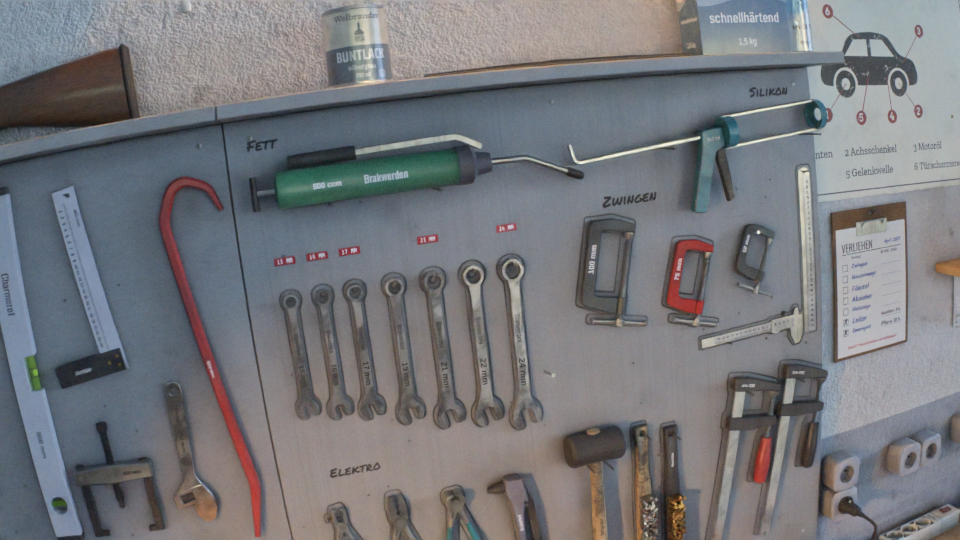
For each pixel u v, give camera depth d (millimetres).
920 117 1573
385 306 1322
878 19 1514
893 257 1591
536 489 1434
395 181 1241
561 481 1444
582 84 1348
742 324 1490
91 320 1200
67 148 1106
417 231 1317
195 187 1207
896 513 1723
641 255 1418
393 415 1351
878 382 1641
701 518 1533
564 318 1399
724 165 1394
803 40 1350
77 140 1056
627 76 1350
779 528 1590
